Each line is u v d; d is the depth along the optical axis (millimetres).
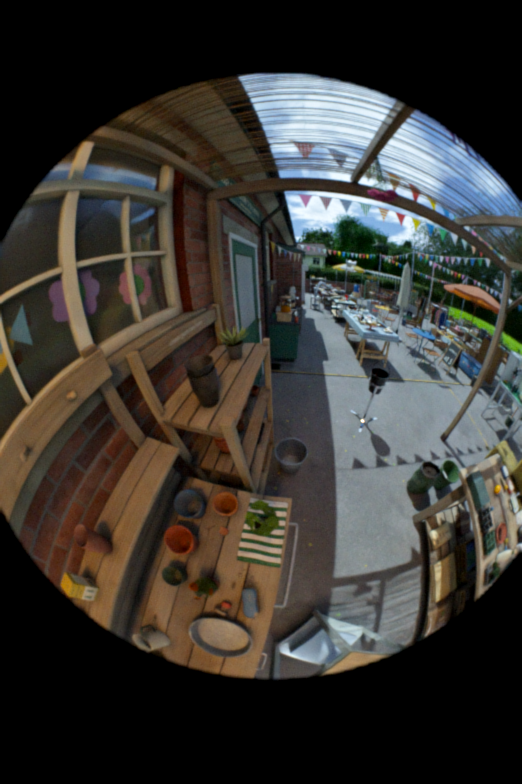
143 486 376
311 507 1259
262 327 2831
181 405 697
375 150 185
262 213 2026
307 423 2125
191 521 542
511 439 886
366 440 1823
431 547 502
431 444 1564
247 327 2076
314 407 2363
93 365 308
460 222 372
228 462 847
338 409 2301
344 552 850
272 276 3530
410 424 1912
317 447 1820
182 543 439
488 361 861
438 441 1566
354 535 965
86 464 295
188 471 933
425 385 2600
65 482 188
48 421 154
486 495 302
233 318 1583
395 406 2241
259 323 2578
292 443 1662
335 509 1212
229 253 1266
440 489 1033
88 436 330
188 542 454
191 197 590
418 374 2926
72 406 236
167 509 564
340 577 657
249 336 2147
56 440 185
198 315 925
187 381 839
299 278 3907
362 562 728
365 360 3442
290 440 1645
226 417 580
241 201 1173
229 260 1304
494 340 744
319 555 867
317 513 1203
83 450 297
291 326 3010
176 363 837
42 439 125
